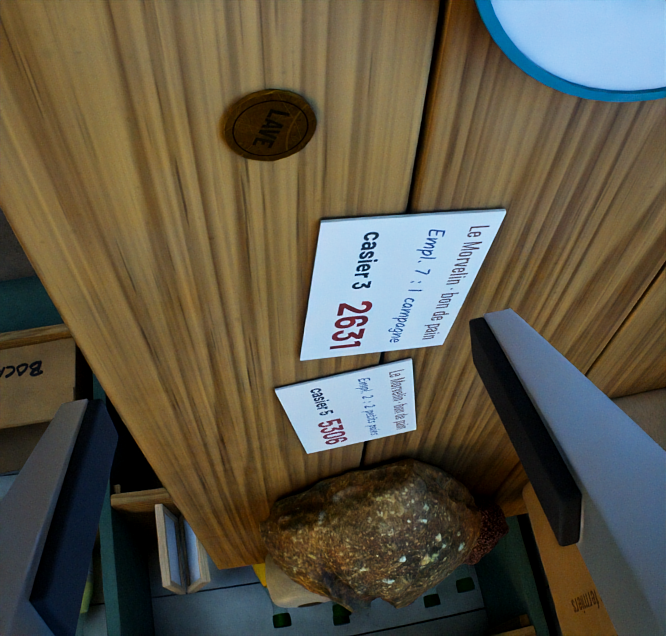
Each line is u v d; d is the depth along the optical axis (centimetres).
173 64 17.5
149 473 170.2
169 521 141.8
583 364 40.4
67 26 15.8
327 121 20.4
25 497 7.0
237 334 30.0
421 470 47.5
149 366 31.0
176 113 19.0
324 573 47.8
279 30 17.2
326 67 18.6
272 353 32.1
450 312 31.3
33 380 149.8
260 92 18.8
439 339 33.4
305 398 36.4
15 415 144.7
